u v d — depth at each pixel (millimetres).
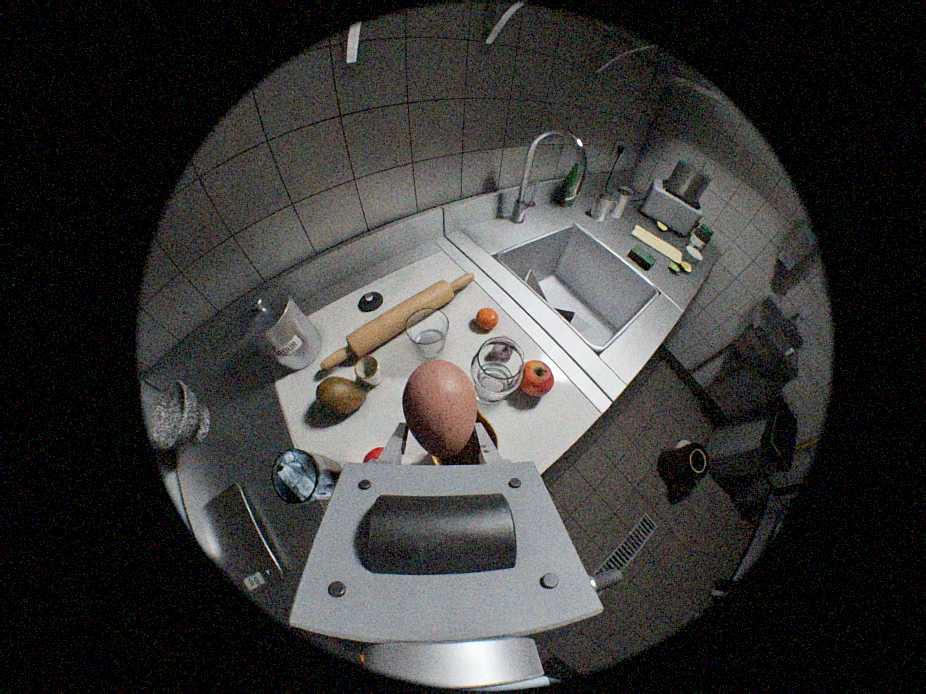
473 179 656
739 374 1153
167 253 240
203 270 331
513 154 657
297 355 439
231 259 371
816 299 579
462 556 69
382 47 246
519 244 748
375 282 619
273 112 234
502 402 486
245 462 354
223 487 314
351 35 181
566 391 508
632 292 803
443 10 218
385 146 433
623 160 1012
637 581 889
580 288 1002
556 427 467
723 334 1167
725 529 995
